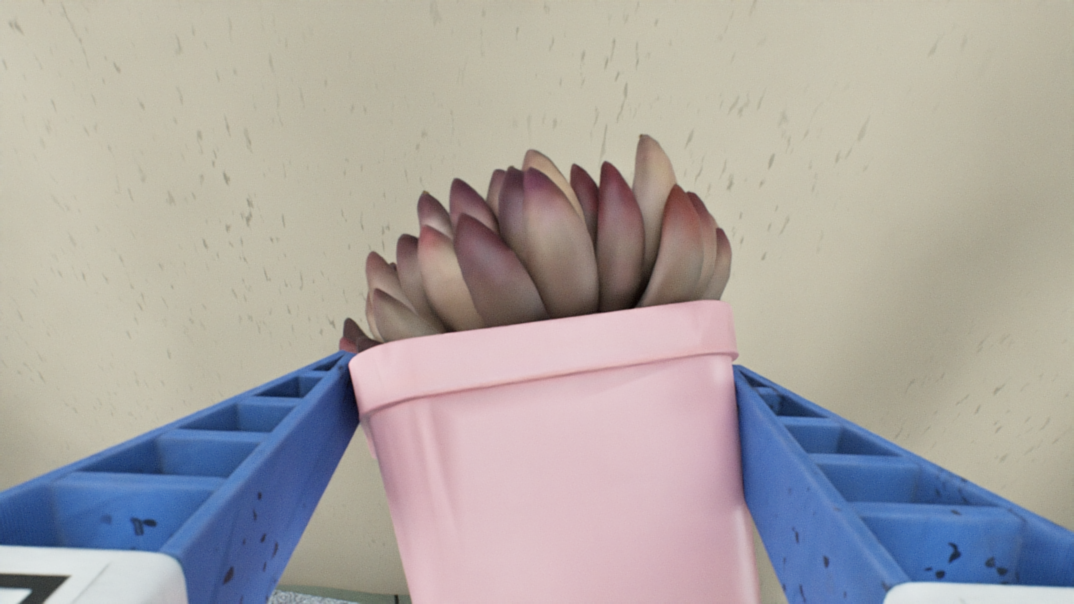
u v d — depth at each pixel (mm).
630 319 120
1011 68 212
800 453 99
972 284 274
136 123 263
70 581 66
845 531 81
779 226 263
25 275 336
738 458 122
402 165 271
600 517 112
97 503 85
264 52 240
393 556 484
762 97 234
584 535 111
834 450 112
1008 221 253
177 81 250
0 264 334
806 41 219
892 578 71
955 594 69
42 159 282
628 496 114
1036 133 227
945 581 86
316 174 272
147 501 85
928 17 206
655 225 126
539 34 234
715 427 120
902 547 85
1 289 347
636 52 233
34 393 408
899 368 306
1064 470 337
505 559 108
